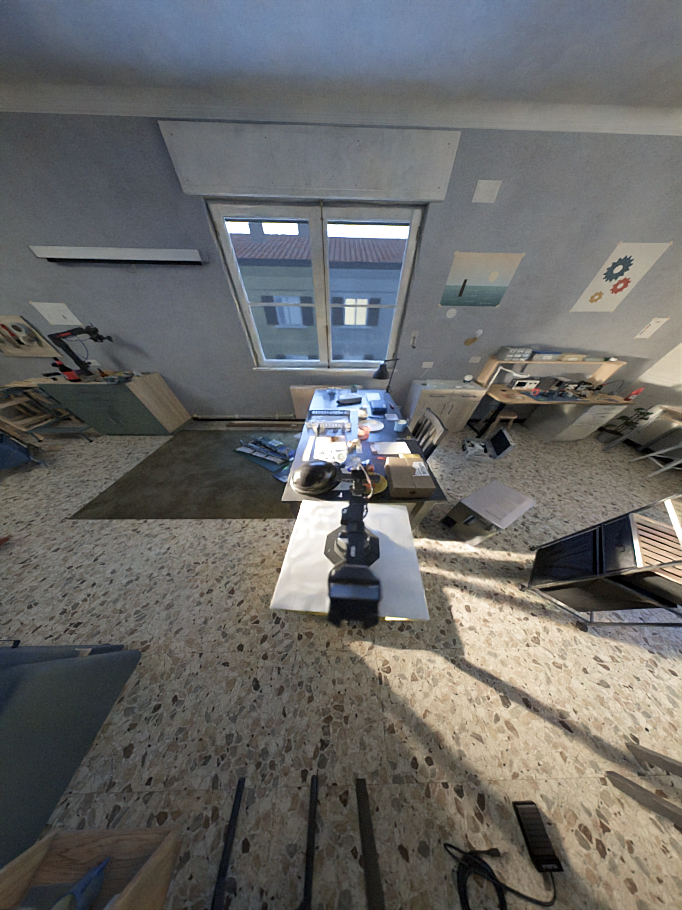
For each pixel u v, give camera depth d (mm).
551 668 1002
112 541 1499
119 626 1108
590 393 2371
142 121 1229
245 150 1283
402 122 1240
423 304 1959
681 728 863
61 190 1421
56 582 1276
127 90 1136
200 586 1269
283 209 1514
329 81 1076
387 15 828
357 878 629
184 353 2290
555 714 888
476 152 1324
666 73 1013
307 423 1545
